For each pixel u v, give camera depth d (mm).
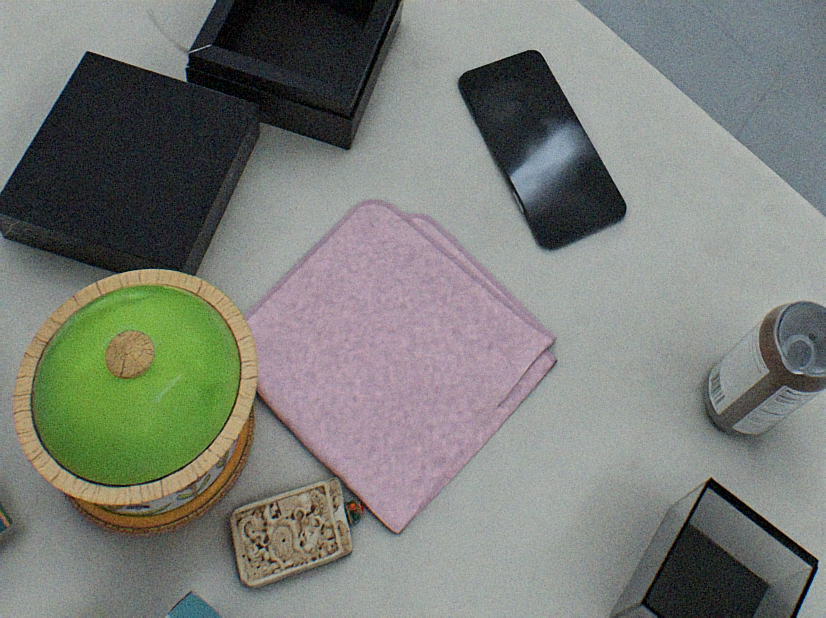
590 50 882
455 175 795
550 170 804
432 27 863
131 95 731
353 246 746
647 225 805
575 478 695
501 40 870
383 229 757
